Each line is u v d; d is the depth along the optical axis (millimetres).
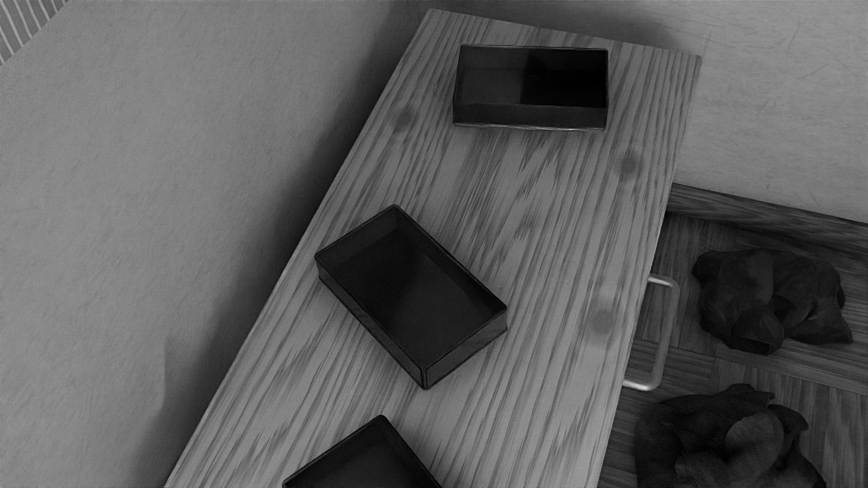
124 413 903
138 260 863
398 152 1144
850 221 1529
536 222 1060
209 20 884
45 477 801
